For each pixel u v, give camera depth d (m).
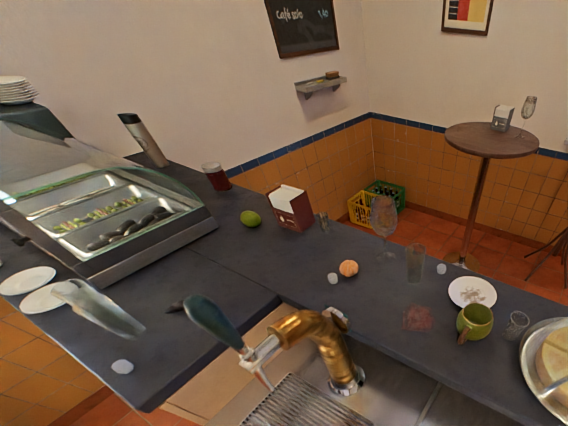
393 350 0.649
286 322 0.456
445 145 2.479
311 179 2.326
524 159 2.248
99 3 1.061
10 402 1.307
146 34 1.197
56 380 1.421
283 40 1.678
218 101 1.526
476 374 0.614
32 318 0.674
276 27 1.616
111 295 0.730
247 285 0.770
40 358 1.334
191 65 1.366
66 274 0.776
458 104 2.201
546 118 1.991
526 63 1.835
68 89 1.082
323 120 2.184
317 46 1.880
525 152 1.535
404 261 0.859
